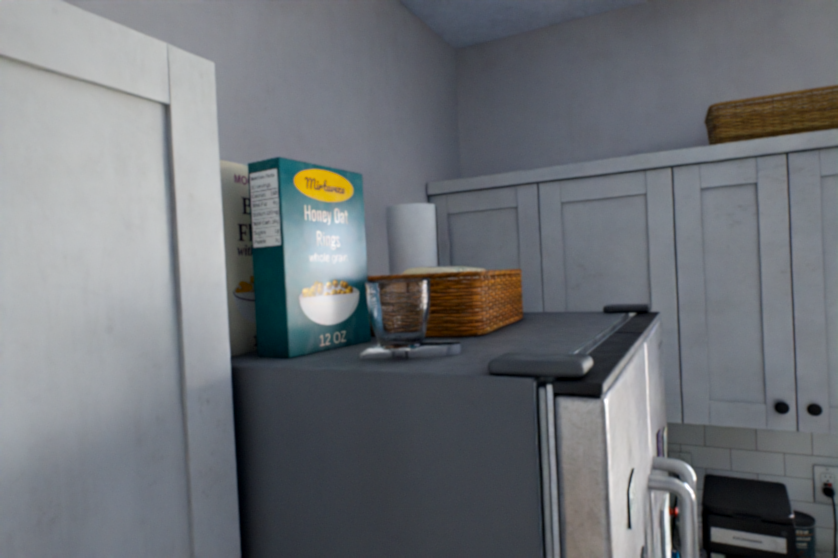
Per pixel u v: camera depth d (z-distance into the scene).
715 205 1.600
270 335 0.792
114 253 0.581
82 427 0.545
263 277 0.795
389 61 1.792
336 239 0.868
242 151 1.198
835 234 1.476
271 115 1.284
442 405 0.595
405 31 1.900
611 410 0.546
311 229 0.821
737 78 1.841
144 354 0.608
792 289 1.525
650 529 0.849
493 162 2.234
